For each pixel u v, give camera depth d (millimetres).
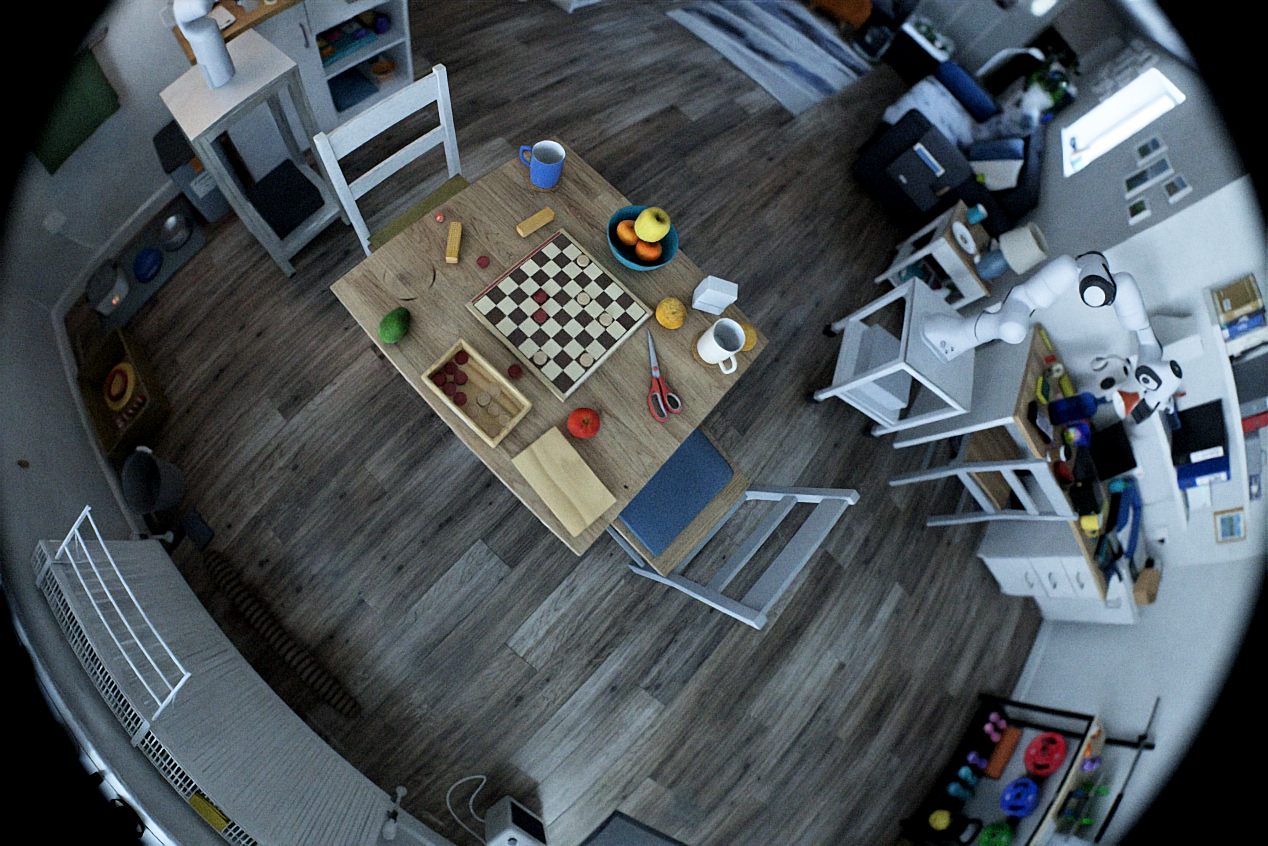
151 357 1258
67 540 530
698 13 2597
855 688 1766
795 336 2091
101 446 990
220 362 1362
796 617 1769
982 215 1860
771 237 2201
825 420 2030
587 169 1115
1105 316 1359
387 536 1430
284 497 1347
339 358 1514
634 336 1039
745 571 1756
